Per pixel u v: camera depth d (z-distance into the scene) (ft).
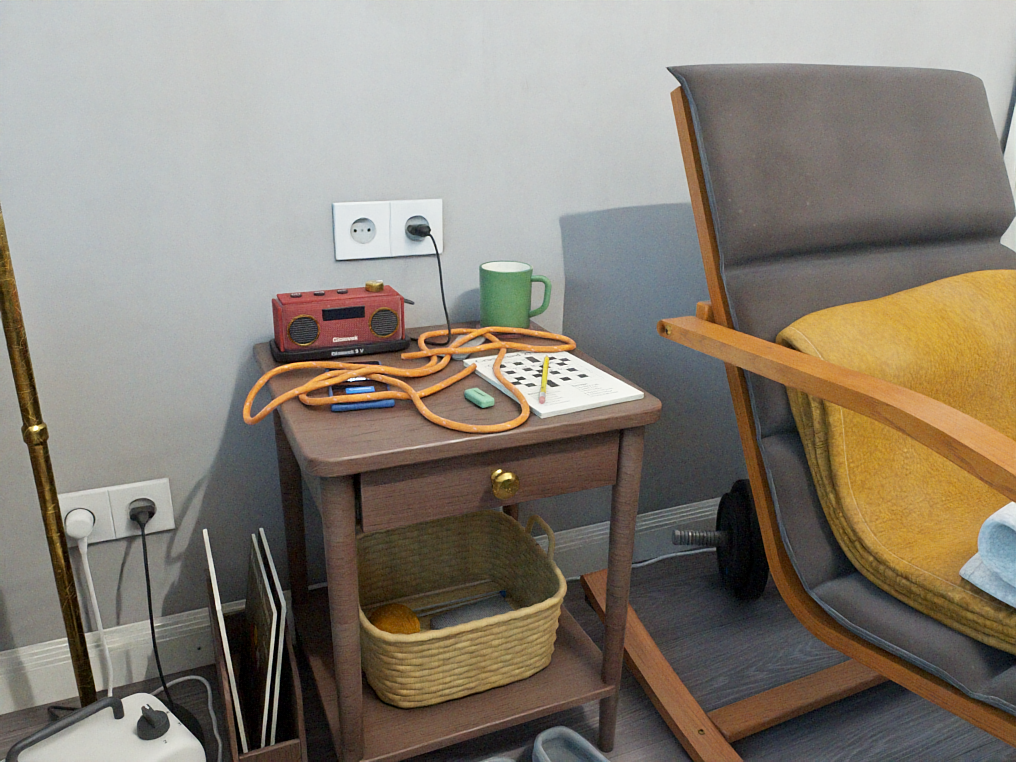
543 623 3.730
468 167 4.215
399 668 3.517
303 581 4.328
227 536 4.348
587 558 5.347
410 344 3.992
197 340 3.956
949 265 3.868
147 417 3.981
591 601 4.586
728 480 5.698
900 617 3.023
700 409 5.382
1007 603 2.693
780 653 4.678
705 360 5.264
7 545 3.915
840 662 4.615
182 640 4.387
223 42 3.587
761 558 4.764
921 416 2.516
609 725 3.901
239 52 3.625
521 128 4.261
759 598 5.170
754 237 3.452
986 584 2.780
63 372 3.764
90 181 3.557
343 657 3.157
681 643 4.743
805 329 3.364
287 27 3.668
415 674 3.538
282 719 3.984
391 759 3.407
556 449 3.242
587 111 4.377
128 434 3.971
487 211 4.335
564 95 4.296
